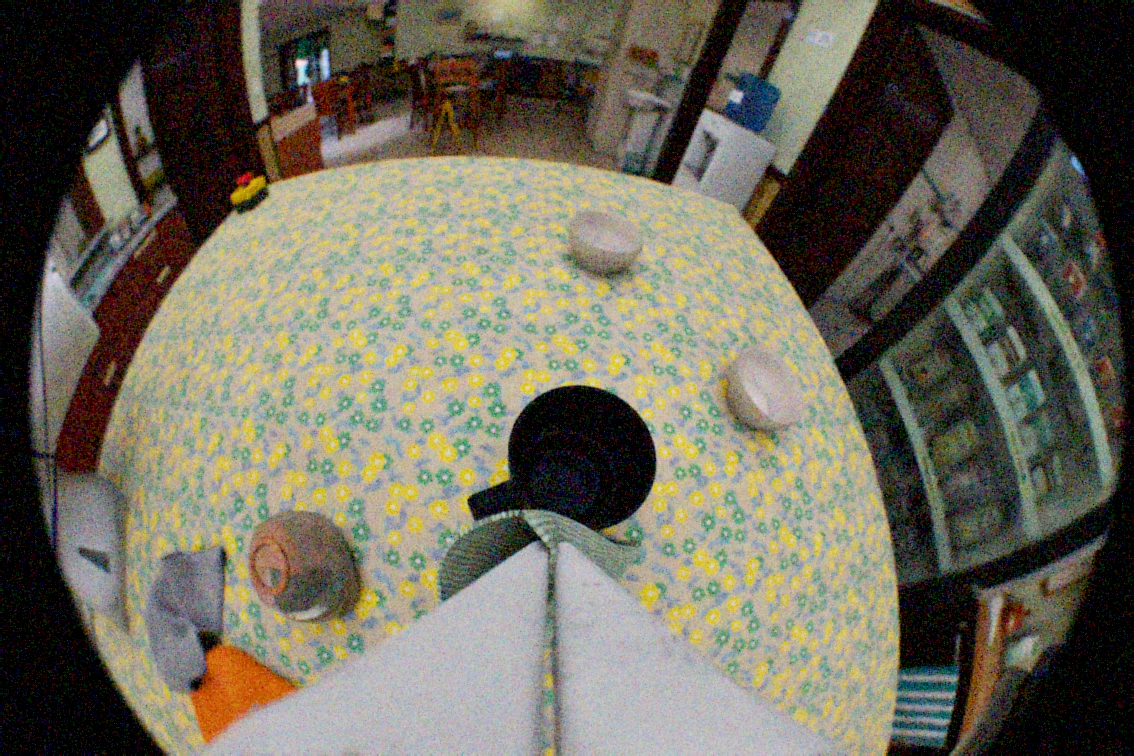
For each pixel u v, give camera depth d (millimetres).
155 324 187
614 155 2868
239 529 153
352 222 371
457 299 328
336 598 141
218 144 625
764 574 240
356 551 186
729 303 433
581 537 127
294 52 2026
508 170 524
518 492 163
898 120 573
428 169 489
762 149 1074
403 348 284
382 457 229
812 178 1029
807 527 273
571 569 67
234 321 245
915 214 1323
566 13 3038
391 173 467
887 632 204
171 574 74
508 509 200
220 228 321
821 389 392
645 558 234
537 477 246
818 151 897
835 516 286
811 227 1272
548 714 154
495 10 2791
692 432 304
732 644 201
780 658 194
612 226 410
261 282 283
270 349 244
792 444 326
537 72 4175
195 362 201
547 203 472
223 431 186
